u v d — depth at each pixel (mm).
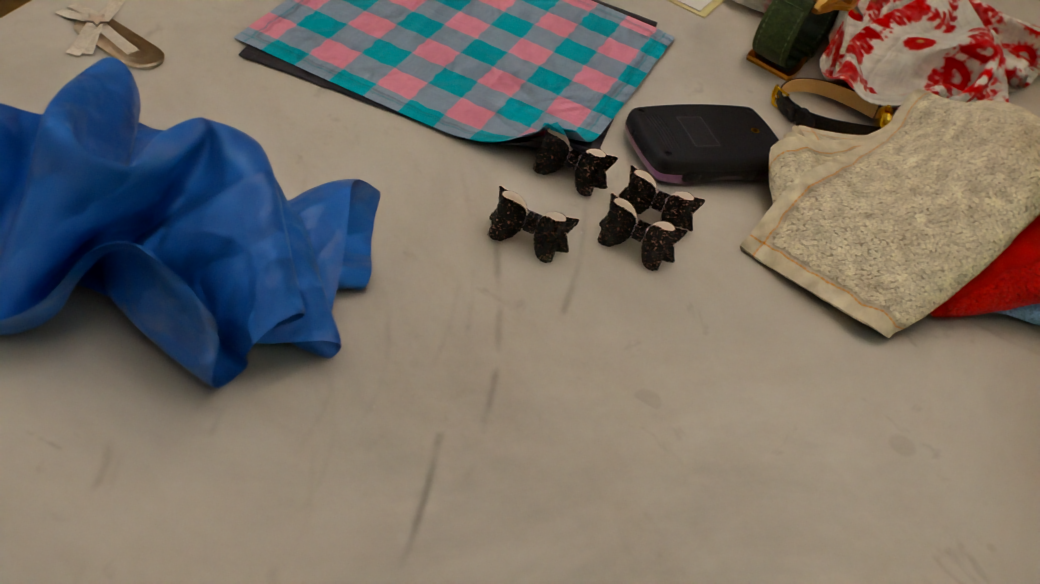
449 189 649
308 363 535
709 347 604
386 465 504
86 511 455
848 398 600
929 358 638
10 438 471
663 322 610
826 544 527
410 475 503
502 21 787
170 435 490
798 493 545
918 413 604
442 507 494
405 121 686
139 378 507
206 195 521
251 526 467
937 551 539
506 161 680
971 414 612
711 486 537
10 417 478
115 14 697
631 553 499
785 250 657
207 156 525
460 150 677
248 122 652
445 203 640
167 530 457
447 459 513
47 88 634
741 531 521
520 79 741
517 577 478
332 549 468
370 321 563
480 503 500
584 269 626
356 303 569
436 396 538
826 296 638
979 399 623
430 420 527
